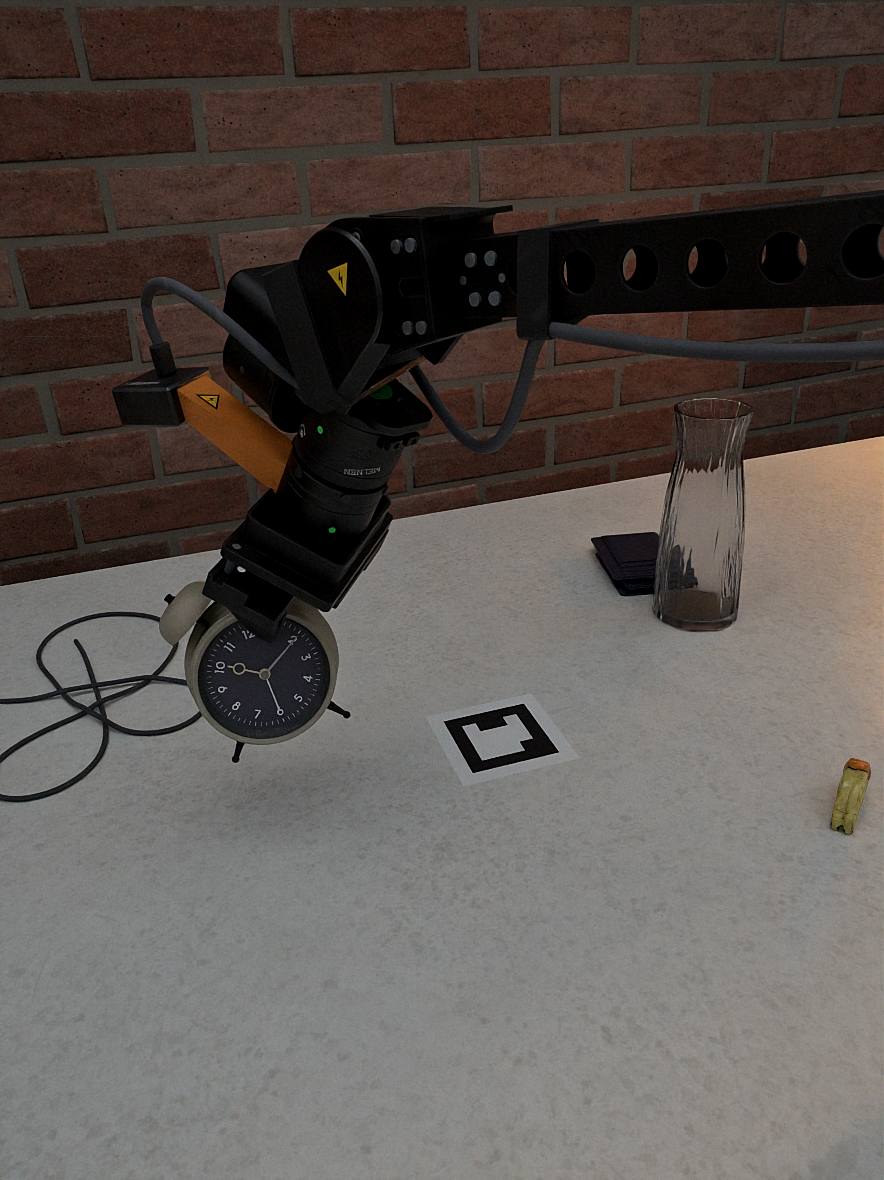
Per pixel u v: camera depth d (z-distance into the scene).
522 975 0.521
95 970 0.537
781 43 1.244
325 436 0.477
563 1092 0.458
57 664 0.849
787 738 0.706
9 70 0.953
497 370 1.291
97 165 1.017
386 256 0.399
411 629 0.881
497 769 0.686
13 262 1.027
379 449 0.481
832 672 0.786
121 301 1.082
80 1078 0.476
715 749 0.697
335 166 1.104
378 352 0.416
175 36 0.992
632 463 1.439
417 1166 0.429
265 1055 0.483
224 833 0.636
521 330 0.373
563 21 1.130
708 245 0.348
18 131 0.977
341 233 0.396
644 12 1.160
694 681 0.781
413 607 0.921
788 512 1.098
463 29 1.092
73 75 0.975
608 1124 0.443
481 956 0.534
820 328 1.463
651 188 1.261
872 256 0.311
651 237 0.330
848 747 0.694
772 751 0.693
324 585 0.513
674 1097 0.454
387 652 0.844
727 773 0.672
